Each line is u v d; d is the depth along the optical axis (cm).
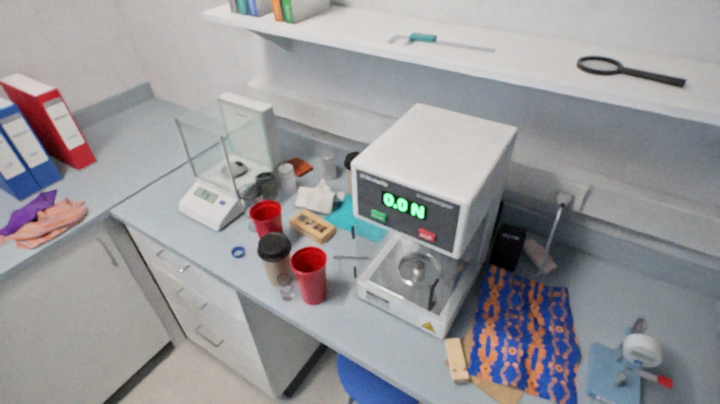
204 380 184.2
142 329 172.6
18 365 133.1
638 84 73.9
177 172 156.0
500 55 86.4
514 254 109.3
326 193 132.8
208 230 130.6
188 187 148.5
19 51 157.1
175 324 191.0
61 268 134.6
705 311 102.9
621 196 100.4
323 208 133.5
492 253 112.1
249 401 176.4
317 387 180.4
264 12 113.1
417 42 93.9
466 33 97.9
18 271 122.6
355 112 135.3
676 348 95.4
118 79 192.2
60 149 155.2
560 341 95.2
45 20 160.8
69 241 133.9
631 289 108.7
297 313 105.6
